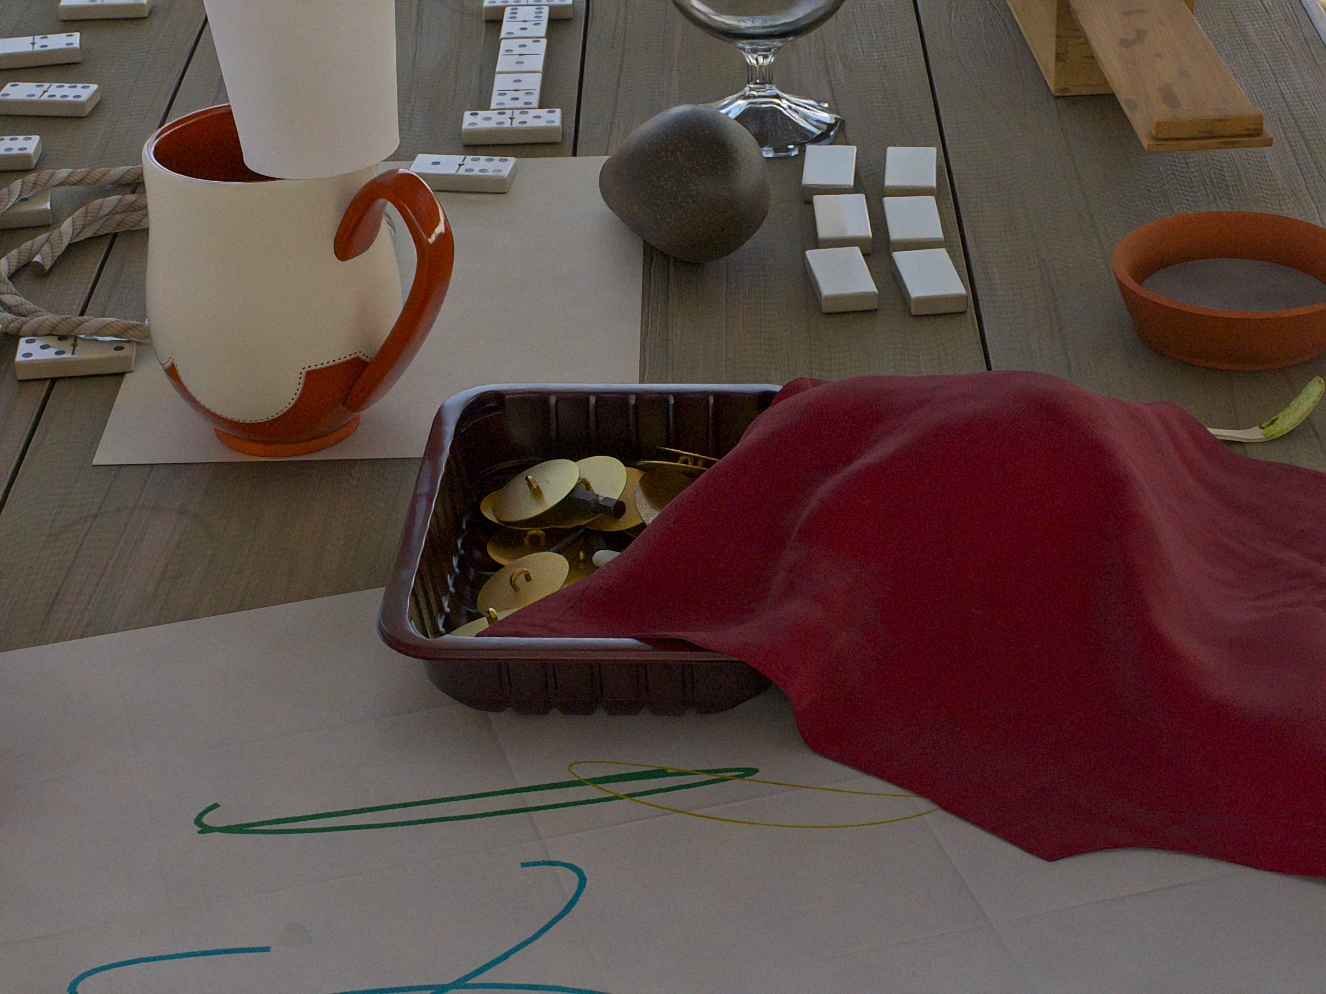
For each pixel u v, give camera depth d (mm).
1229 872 876
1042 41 1451
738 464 995
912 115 1416
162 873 891
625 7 1563
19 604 1035
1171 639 922
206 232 1065
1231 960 840
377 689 979
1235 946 845
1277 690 906
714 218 1223
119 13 1567
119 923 870
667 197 1225
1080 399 985
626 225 1309
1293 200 1314
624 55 1499
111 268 1286
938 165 1360
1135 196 1323
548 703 952
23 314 1233
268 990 840
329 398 1100
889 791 919
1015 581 965
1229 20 1520
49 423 1157
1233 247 1231
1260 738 890
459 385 1175
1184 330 1160
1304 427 1124
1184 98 1295
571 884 881
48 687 986
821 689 932
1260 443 1114
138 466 1124
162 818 917
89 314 1245
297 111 1041
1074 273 1253
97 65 1509
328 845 902
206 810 920
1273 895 866
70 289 1267
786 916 864
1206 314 1148
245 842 904
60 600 1037
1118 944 848
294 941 860
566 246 1291
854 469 978
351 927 865
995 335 1202
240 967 850
